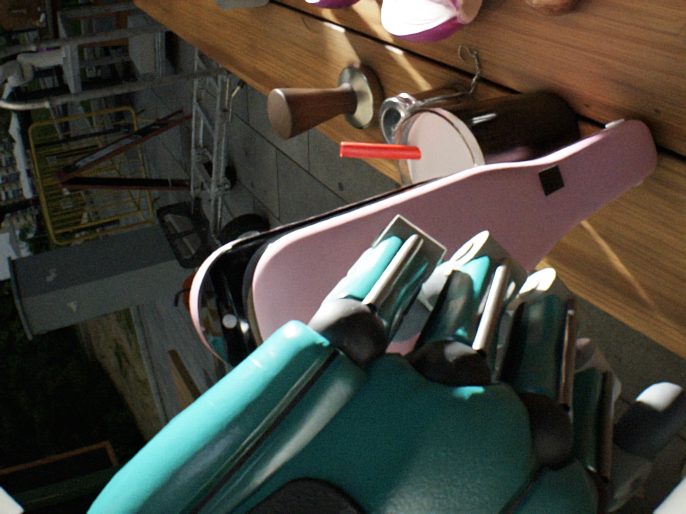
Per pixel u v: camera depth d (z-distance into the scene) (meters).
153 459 0.054
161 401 8.580
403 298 0.075
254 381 0.059
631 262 0.330
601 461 0.066
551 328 0.081
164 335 6.596
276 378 0.058
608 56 0.328
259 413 0.056
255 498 0.051
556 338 0.080
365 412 0.057
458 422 0.056
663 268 0.311
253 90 2.830
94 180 3.445
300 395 0.057
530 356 0.075
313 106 0.500
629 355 1.241
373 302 0.067
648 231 0.318
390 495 0.050
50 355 13.755
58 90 4.616
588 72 0.342
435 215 0.193
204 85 2.695
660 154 0.307
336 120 0.600
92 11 3.719
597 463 0.066
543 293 0.090
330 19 0.579
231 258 0.190
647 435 0.079
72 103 10.217
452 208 0.199
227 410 0.057
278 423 0.055
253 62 0.751
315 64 0.617
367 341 0.063
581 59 0.345
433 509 0.051
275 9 0.675
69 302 3.504
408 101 0.408
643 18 0.305
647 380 1.198
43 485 1.809
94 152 3.578
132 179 3.691
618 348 1.268
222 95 2.431
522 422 0.059
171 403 7.771
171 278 3.908
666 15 0.292
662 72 0.299
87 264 3.743
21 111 4.533
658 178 0.309
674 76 0.293
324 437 0.055
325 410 0.057
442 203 0.197
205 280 0.184
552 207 0.231
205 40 0.892
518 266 0.091
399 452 0.053
